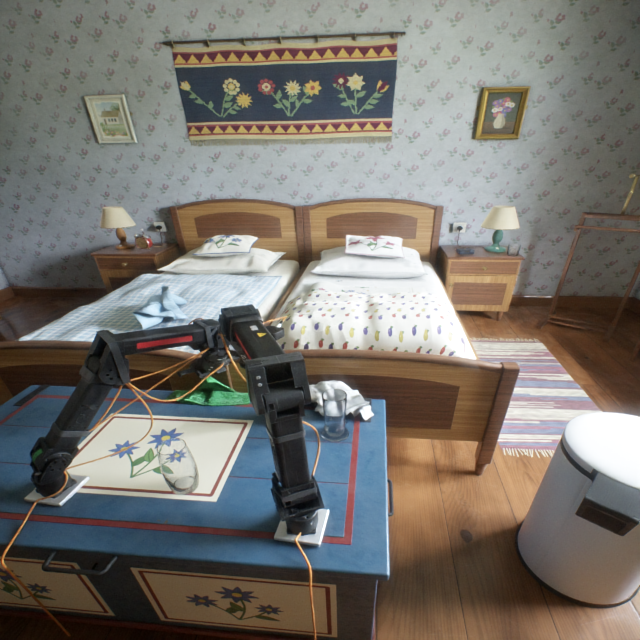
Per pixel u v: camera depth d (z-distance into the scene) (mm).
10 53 2575
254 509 847
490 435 1411
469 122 2555
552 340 2635
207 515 835
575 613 1085
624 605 1102
